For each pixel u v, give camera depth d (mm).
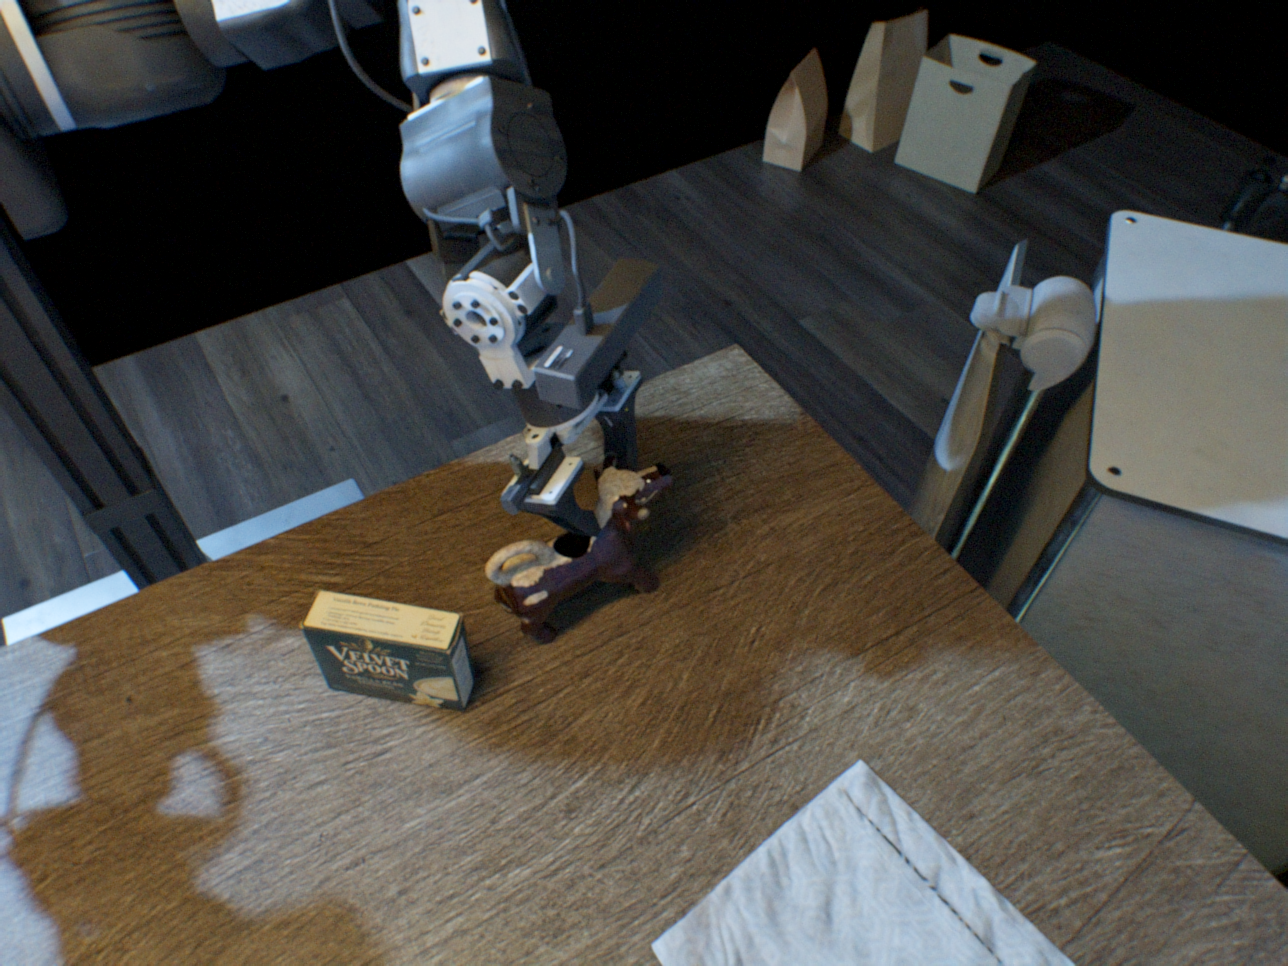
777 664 720
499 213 571
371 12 587
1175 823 645
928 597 764
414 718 683
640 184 2596
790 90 2534
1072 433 927
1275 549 749
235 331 2151
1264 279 929
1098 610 879
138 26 552
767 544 796
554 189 570
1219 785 1010
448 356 2111
